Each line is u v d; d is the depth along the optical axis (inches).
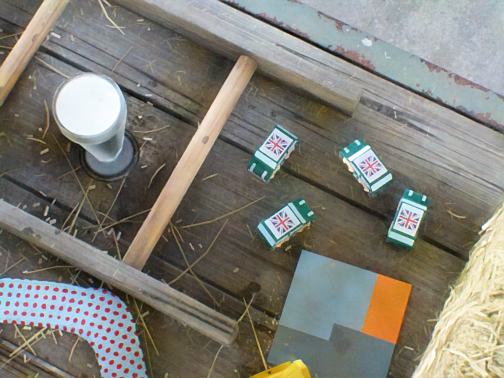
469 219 55.40
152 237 53.35
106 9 59.49
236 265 54.66
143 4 57.27
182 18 56.41
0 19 59.31
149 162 56.51
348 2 99.21
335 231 55.21
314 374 52.73
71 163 56.53
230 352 53.18
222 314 53.80
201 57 58.50
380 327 53.46
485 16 98.62
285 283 54.34
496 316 39.70
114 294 54.02
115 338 53.02
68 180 56.22
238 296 54.38
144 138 56.87
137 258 52.96
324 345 53.19
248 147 56.80
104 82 50.09
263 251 54.89
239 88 56.05
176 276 54.45
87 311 53.48
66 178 56.26
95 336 53.13
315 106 57.51
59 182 56.19
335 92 55.00
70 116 49.54
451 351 40.21
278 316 53.87
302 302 53.90
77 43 58.82
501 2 99.07
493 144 56.73
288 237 54.36
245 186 56.04
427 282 54.31
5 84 56.11
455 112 57.74
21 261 54.78
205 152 55.02
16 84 58.02
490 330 39.60
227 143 56.93
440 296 54.08
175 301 51.45
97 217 55.55
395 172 56.26
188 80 58.06
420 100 57.58
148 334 53.34
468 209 55.57
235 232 55.23
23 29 59.11
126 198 55.87
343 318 53.62
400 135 56.93
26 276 54.52
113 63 58.42
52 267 54.50
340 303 53.87
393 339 53.27
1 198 55.88
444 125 57.10
